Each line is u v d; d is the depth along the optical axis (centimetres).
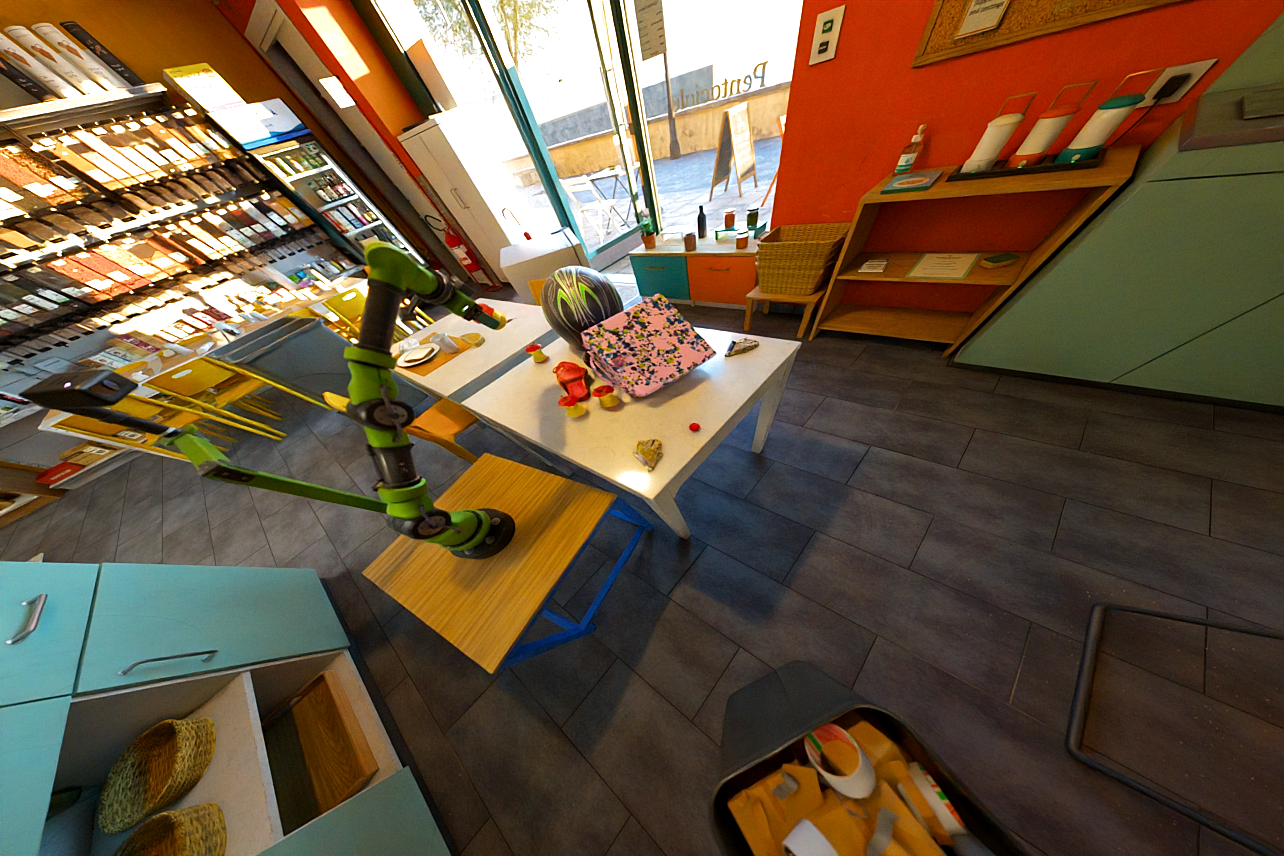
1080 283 97.5
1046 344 115.9
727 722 69.9
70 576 85.1
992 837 43.9
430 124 223.4
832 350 173.1
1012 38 88.4
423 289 49.7
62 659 69.1
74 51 188.4
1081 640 80.2
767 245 151.1
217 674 84.1
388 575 78.2
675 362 71.3
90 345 264.0
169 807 71.1
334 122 285.0
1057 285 100.6
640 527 115.4
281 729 99.2
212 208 250.6
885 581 97.8
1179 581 83.2
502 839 80.0
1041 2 82.6
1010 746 71.8
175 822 64.0
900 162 116.1
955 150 112.0
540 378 94.0
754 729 59.8
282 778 90.6
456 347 119.0
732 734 62.4
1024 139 102.7
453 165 247.3
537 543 74.7
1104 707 72.4
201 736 77.1
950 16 90.6
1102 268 92.5
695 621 102.2
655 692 92.6
